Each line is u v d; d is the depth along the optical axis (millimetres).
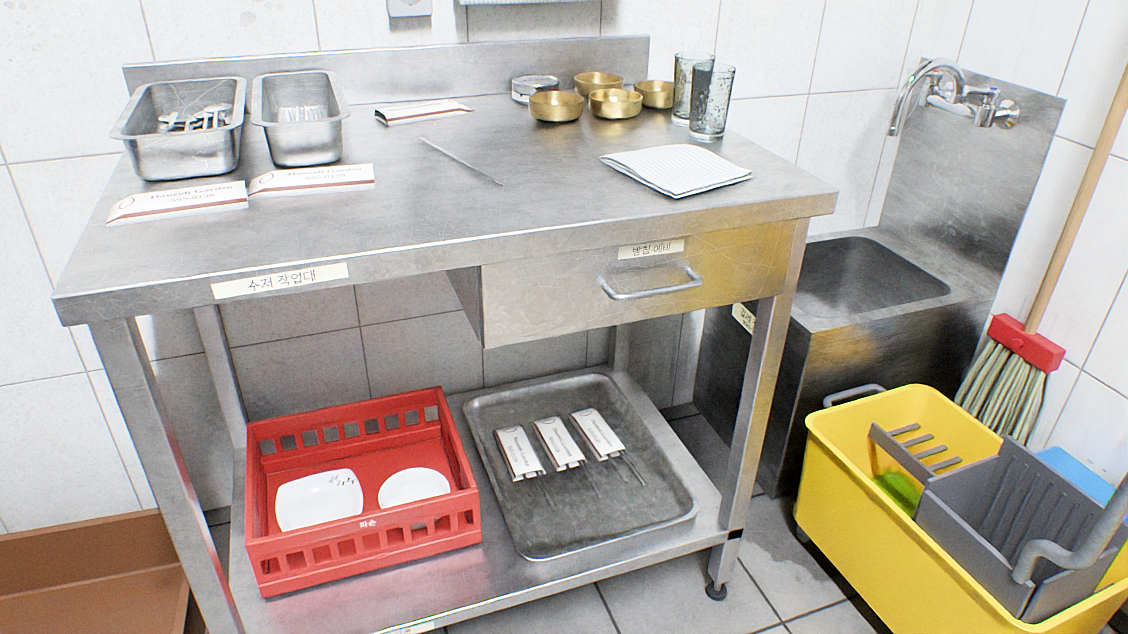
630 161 943
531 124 1126
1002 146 1436
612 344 1645
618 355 1647
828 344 1396
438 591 1139
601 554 1211
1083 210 1241
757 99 1502
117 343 716
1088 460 1373
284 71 1139
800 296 1789
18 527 1390
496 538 1236
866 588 1281
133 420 763
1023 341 1384
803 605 1360
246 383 1413
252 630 1068
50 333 1230
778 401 1506
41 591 1330
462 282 922
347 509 1260
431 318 1489
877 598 1257
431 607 1113
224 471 1496
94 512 1434
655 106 1205
